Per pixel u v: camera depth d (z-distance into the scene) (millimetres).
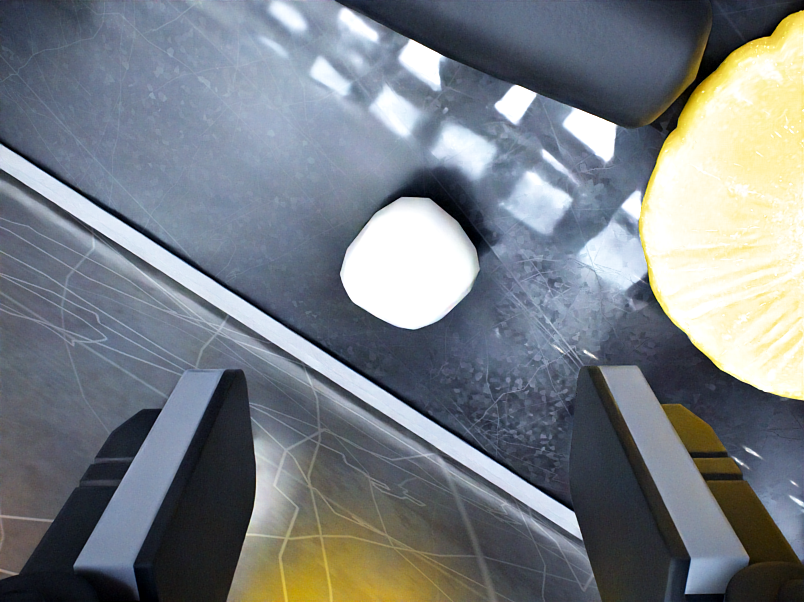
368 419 183
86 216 175
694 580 64
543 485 188
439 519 173
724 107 118
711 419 164
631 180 139
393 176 151
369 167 152
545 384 170
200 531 77
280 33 141
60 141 169
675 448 78
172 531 68
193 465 75
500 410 178
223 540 86
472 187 148
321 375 184
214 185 164
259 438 163
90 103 161
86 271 169
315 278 171
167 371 162
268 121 152
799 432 159
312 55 142
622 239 146
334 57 141
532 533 186
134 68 153
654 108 109
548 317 160
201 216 170
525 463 186
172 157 163
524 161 142
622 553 78
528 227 150
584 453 95
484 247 155
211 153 160
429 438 185
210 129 157
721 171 124
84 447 141
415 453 183
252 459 101
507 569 174
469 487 185
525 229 150
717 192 126
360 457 174
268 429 166
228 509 88
